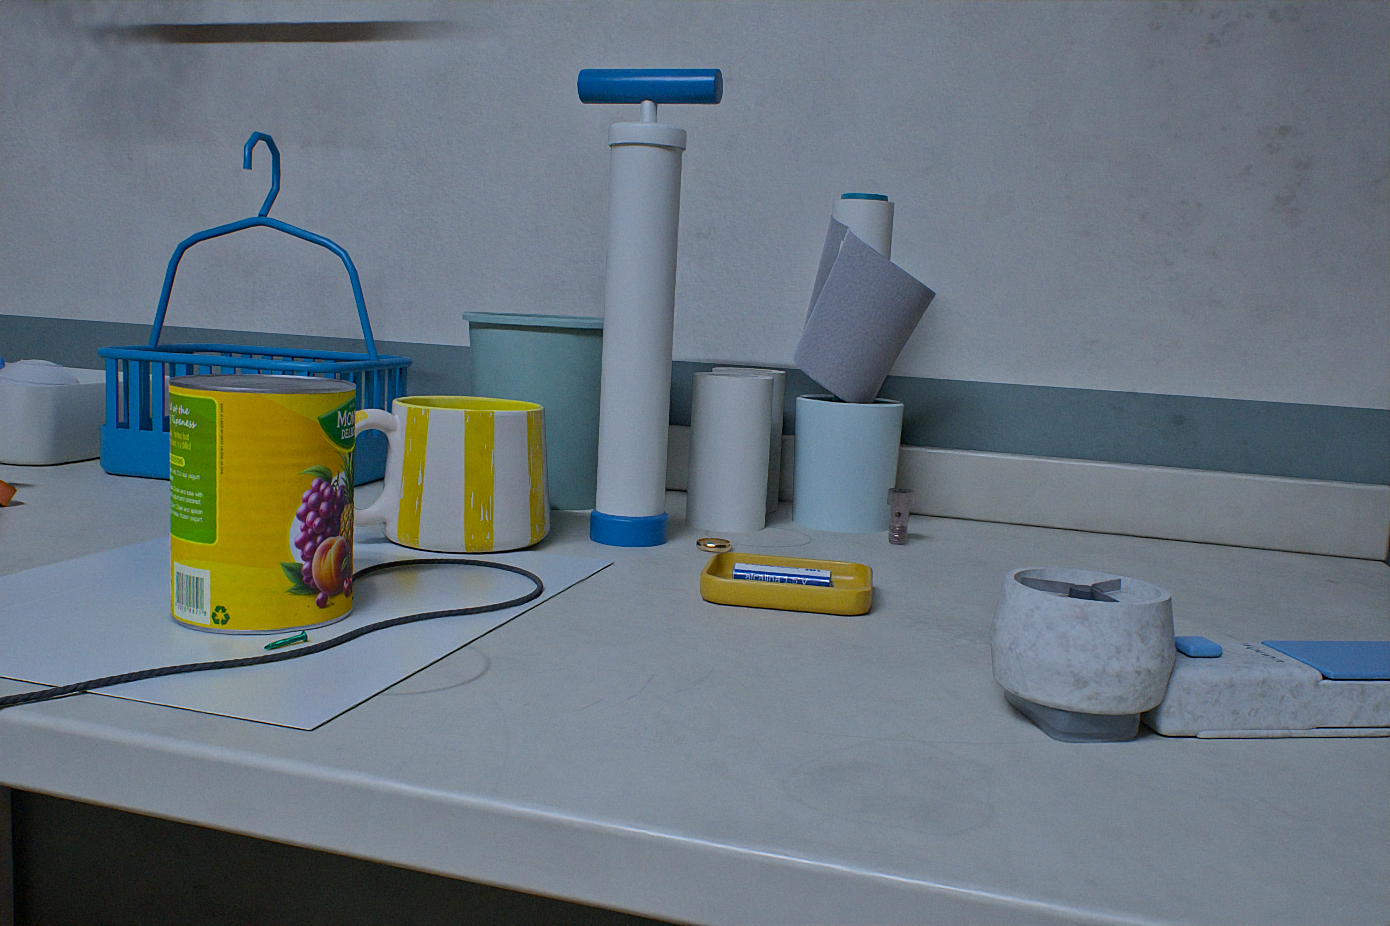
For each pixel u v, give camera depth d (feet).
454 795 1.159
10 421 2.870
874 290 2.498
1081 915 0.997
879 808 1.173
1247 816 1.202
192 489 1.600
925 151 2.845
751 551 2.358
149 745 1.255
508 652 1.614
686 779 1.218
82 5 3.471
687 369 3.073
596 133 3.072
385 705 1.385
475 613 1.784
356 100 3.256
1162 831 1.155
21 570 1.908
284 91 3.315
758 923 1.079
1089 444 2.813
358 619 1.719
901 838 1.109
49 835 3.861
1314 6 2.581
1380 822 1.204
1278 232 2.650
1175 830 1.159
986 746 1.358
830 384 2.549
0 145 3.610
